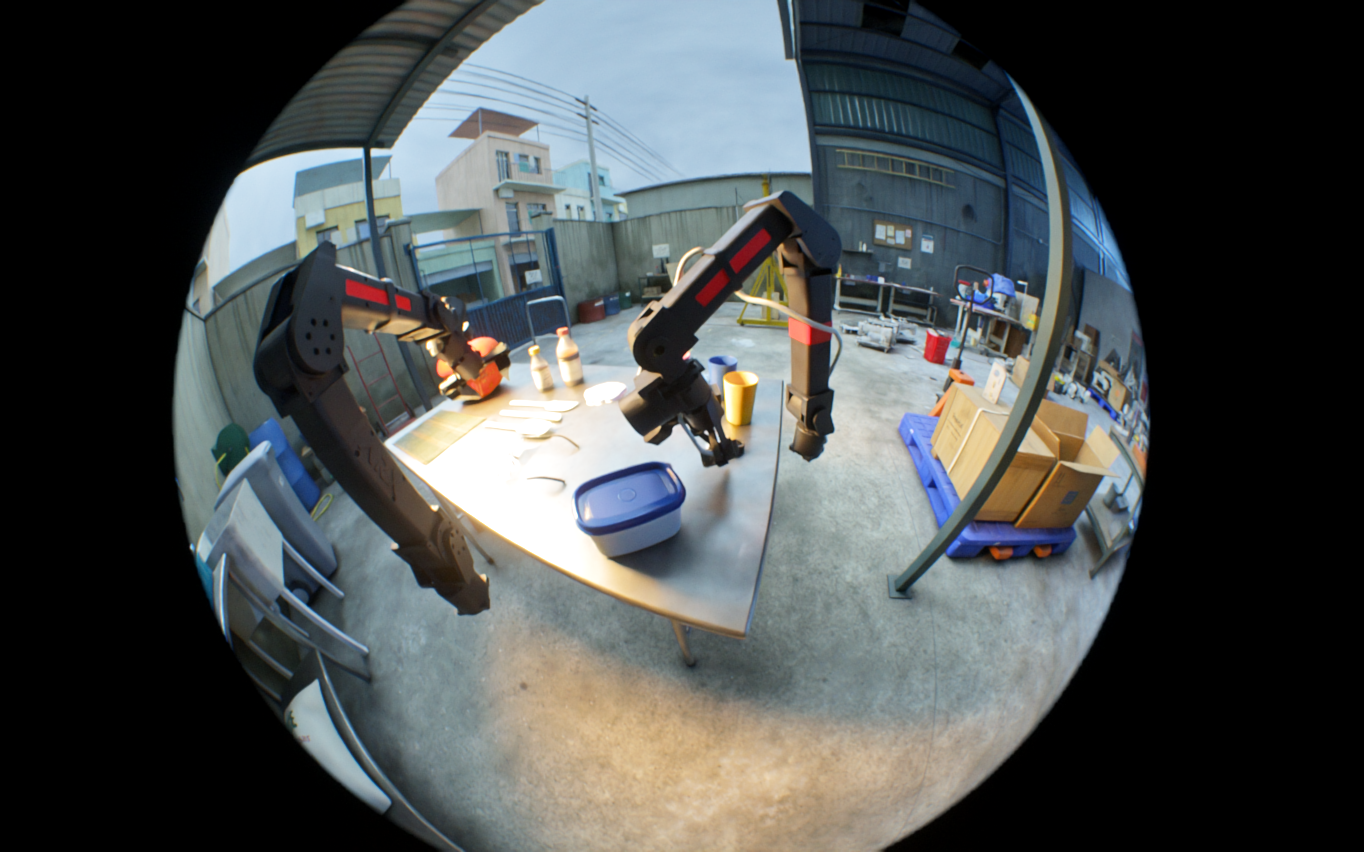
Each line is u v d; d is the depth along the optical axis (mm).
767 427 583
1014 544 544
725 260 277
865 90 2213
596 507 338
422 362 2899
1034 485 477
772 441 540
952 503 840
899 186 3228
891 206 3563
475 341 832
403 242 2189
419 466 568
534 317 4600
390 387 2513
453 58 338
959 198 2603
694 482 470
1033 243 1840
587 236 5512
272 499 507
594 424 664
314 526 846
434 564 232
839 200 4022
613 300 5960
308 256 86
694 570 329
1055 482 400
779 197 234
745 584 301
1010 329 2390
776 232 269
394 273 2232
